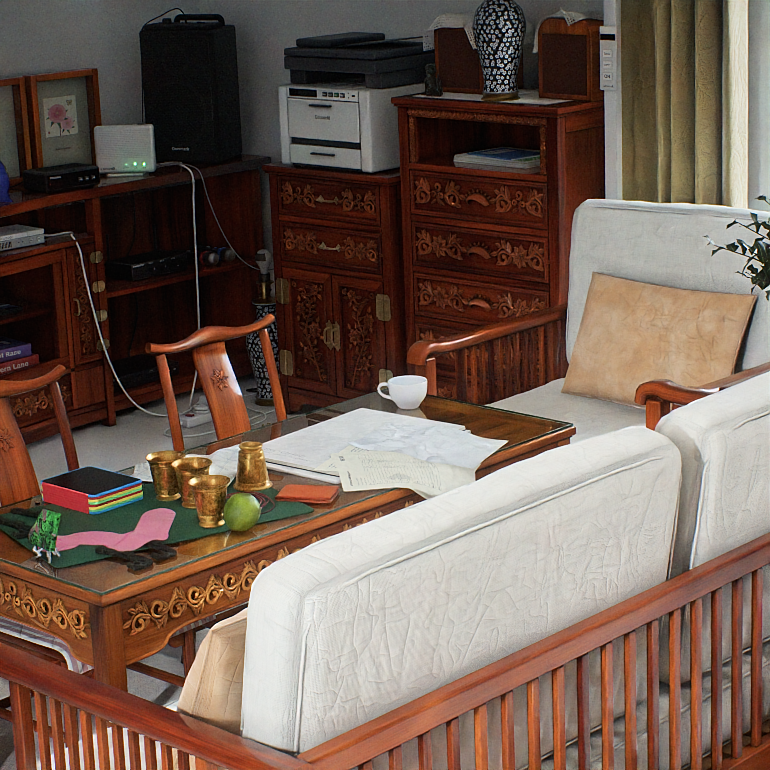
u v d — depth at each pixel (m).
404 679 2.726
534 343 5.379
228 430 4.615
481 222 5.964
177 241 7.216
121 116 7.076
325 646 2.575
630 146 5.873
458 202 6.009
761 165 5.752
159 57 6.848
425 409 4.662
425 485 4.099
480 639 2.833
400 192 6.239
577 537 2.941
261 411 6.753
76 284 6.499
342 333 6.478
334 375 6.540
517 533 2.823
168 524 3.874
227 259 7.050
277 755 2.584
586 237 5.288
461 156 6.091
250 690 2.621
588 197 5.858
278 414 4.735
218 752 2.615
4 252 6.290
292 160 6.462
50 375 4.284
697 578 3.178
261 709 2.611
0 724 4.353
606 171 5.760
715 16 5.523
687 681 3.377
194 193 7.243
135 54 7.082
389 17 6.631
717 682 3.279
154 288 7.169
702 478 3.189
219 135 6.845
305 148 6.408
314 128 6.361
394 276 6.274
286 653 2.562
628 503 3.018
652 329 5.002
